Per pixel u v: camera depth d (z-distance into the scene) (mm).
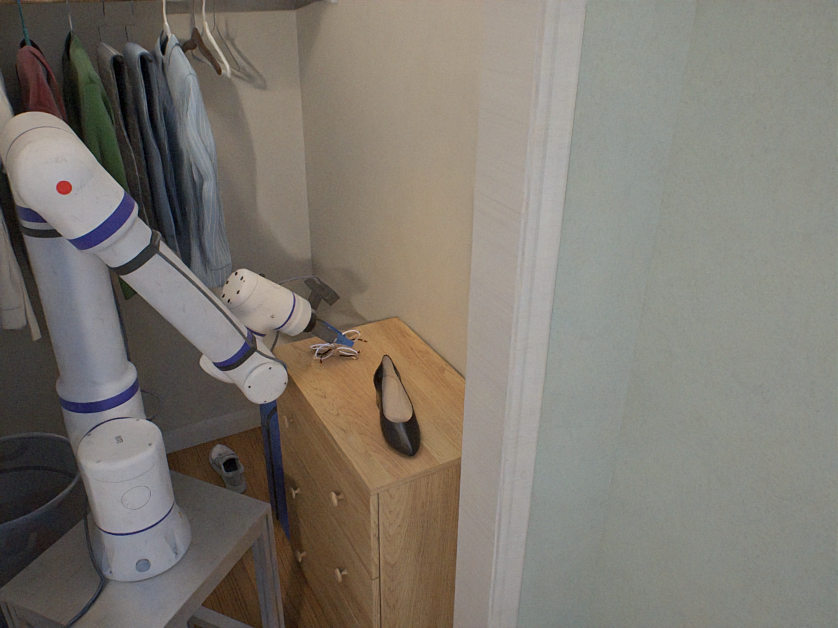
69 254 1303
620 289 1142
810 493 979
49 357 2365
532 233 986
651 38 957
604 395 1240
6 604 1416
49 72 1654
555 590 1433
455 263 1719
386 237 2043
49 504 1672
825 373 920
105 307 1393
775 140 911
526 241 989
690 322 1103
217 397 2746
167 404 2652
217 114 2303
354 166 2136
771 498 1039
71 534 1543
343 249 2370
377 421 1607
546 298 1045
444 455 1504
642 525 1312
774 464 1022
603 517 1406
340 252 2402
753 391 1026
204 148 1778
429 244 1817
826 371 918
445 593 1679
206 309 1364
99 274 1363
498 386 1131
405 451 1486
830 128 846
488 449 1207
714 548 1163
